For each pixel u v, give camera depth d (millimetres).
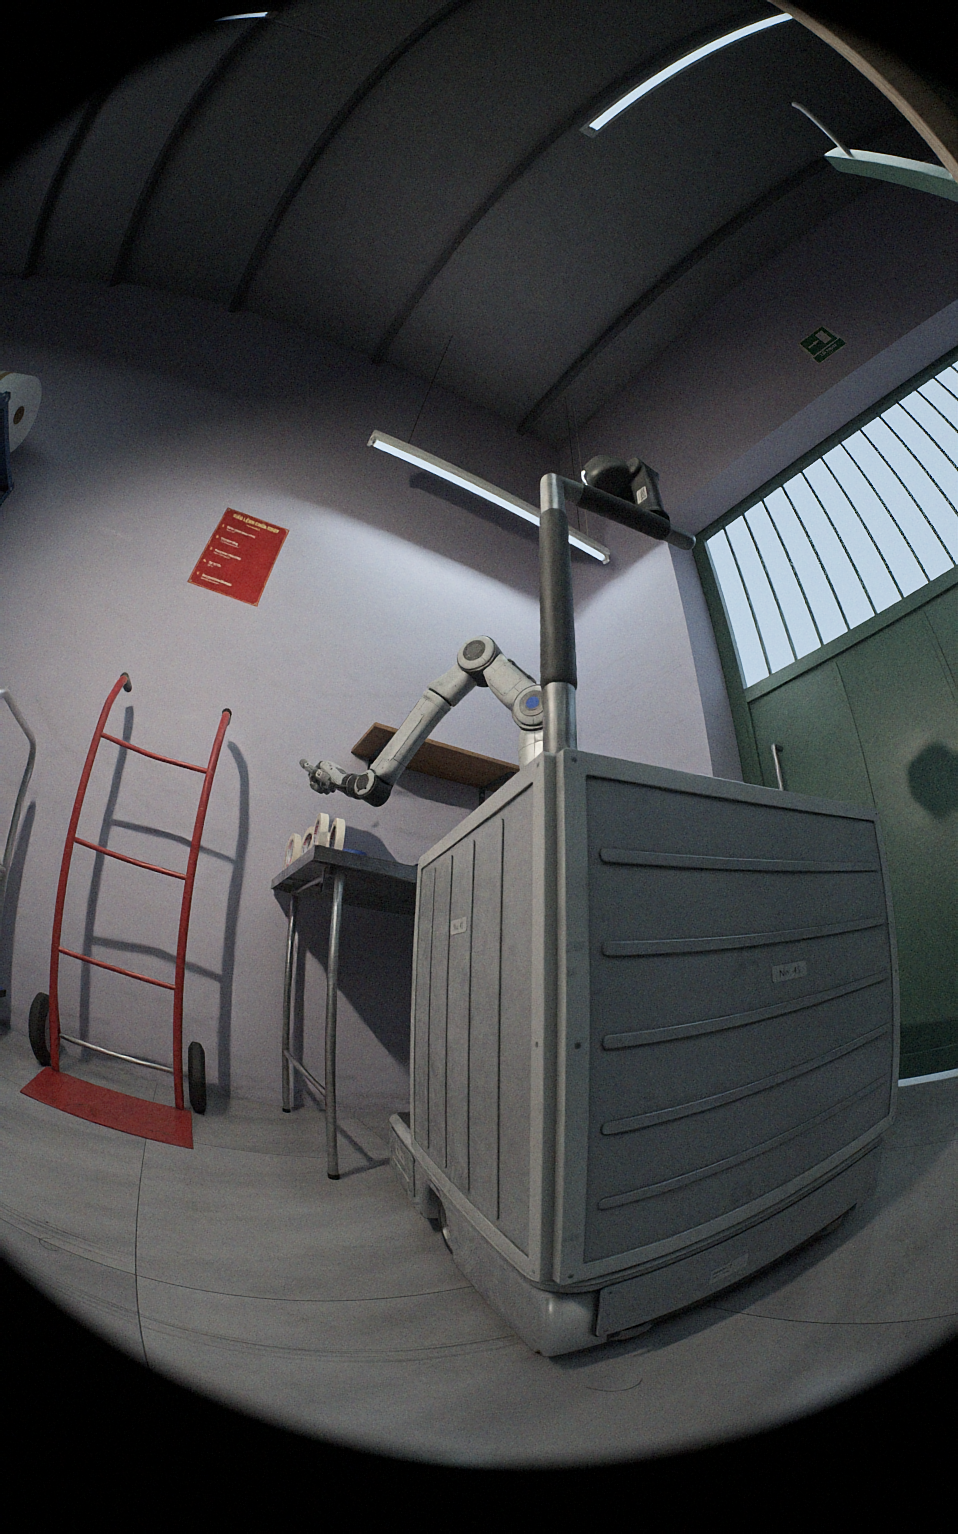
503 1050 395
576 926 379
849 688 1520
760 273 2024
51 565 1186
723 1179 305
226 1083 990
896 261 1165
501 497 2113
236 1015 1119
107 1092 614
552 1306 197
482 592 2409
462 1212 372
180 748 1346
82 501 1320
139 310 1709
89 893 990
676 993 387
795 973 447
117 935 998
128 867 1104
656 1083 339
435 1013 592
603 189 1710
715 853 473
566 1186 266
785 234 1758
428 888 738
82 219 935
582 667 2485
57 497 1242
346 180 1543
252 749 1500
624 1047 347
